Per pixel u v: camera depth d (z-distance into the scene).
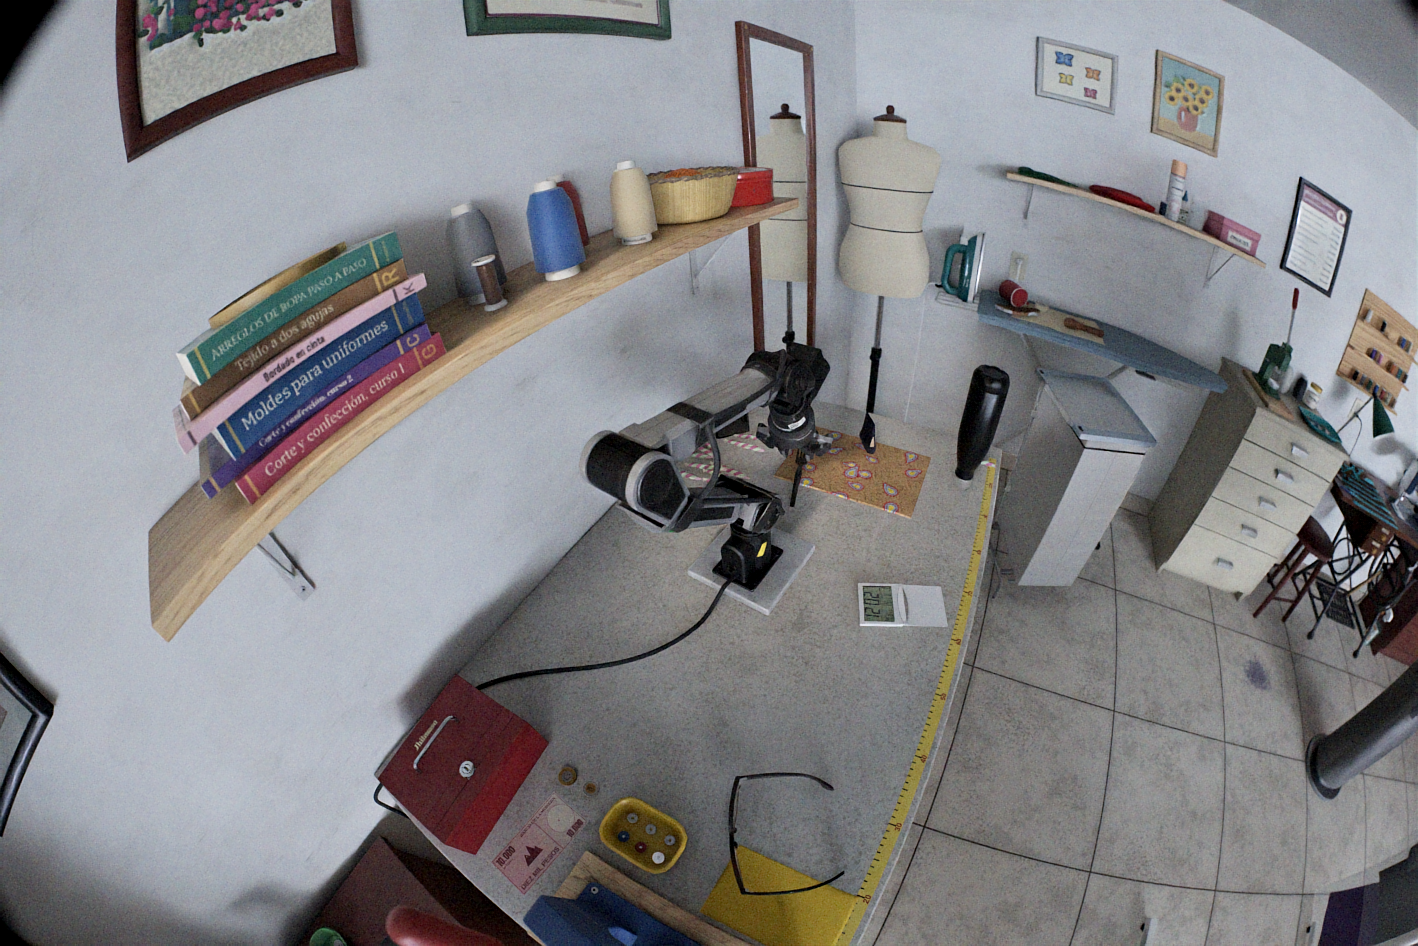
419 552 0.581
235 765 0.330
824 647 0.700
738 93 0.850
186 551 0.208
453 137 0.415
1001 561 1.766
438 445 0.568
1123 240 1.269
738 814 0.529
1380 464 0.835
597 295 0.487
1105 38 0.799
